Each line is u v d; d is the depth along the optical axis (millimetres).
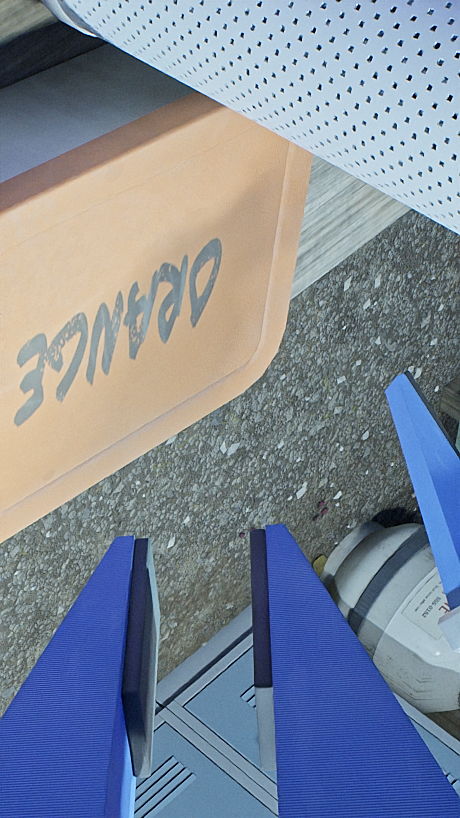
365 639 2733
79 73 466
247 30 370
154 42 400
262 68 373
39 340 446
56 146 432
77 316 452
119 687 156
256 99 384
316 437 2469
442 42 335
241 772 2488
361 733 142
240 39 373
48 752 147
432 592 2657
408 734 141
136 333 479
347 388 2440
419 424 418
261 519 2510
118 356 481
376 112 353
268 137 465
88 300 452
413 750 139
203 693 2581
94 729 149
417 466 423
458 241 2401
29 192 406
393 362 2502
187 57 393
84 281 444
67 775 143
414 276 2367
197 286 488
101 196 423
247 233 490
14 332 436
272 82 373
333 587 2792
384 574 2695
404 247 2285
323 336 2276
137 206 440
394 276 2320
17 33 456
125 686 157
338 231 662
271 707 156
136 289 465
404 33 341
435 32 336
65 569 2157
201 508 2336
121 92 455
